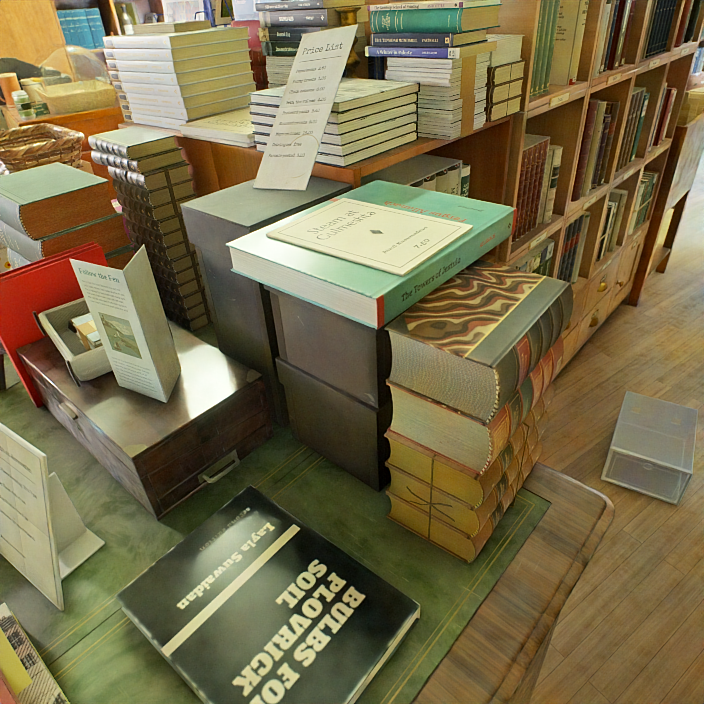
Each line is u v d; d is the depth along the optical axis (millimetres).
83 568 678
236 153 973
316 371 717
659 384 2091
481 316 556
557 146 1366
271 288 687
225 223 701
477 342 516
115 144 973
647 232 2388
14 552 666
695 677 1213
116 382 796
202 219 736
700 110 2278
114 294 664
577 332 2051
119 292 656
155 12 3691
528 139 1291
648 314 2522
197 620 583
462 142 1204
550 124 1400
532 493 739
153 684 557
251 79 1182
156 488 710
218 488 778
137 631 606
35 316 888
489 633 583
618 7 1345
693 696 1181
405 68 910
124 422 719
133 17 3570
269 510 703
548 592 618
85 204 962
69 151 1286
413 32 881
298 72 796
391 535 695
